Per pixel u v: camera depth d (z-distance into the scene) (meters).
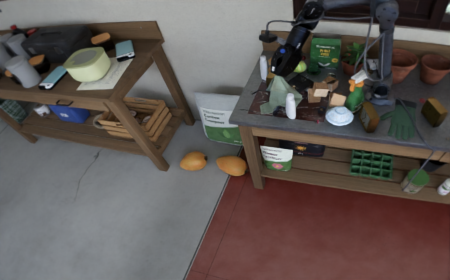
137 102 2.031
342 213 1.674
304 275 1.472
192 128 2.285
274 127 1.184
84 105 1.525
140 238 1.741
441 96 1.155
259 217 1.736
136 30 1.632
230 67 1.735
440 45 1.189
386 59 0.999
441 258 1.398
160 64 1.766
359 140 1.104
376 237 1.545
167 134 1.990
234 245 1.641
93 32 1.731
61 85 1.495
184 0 1.392
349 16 1.247
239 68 1.723
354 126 1.117
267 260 1.557
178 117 2.106
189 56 1.743
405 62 1.214
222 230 1.712
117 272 1.608
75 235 1.802
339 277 1.435
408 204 1.639
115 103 1.431
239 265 1.559
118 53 1.564
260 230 1.681
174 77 1.904
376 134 1.078
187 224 1.767
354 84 1.002
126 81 1.443
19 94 1.652
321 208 1.716
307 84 1.291
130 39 1.704
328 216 1.676
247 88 1.343
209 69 1.798
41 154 2.337
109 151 2.249
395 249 1.481
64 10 1.639
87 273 1.619
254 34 1.475
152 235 1.745
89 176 2.113
